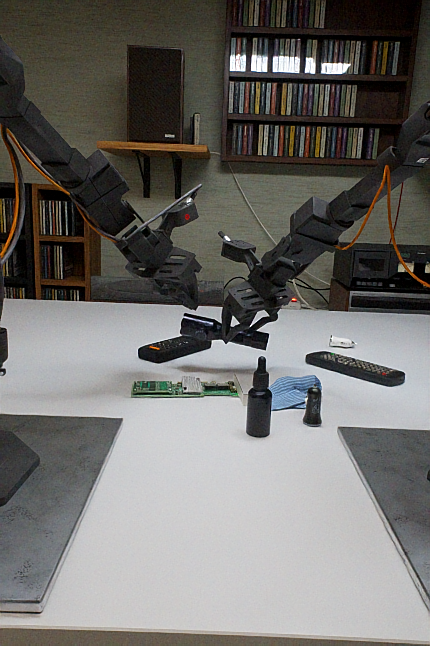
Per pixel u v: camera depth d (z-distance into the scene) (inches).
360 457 25.75
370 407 33.41
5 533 19.03
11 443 25.04
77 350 43.31
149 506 21.72
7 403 31.84
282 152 77.30
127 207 31.06
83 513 20.75
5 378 36.13
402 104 75.94
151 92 68.62
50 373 37.47
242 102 75.89
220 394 34.25
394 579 18.10
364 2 75.62
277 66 76.46
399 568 18.65
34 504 20.84
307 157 77.34
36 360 40.29
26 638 15.65
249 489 23.29
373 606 16.85
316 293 84.65
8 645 15.71
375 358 44.33
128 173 81.60
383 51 74.21
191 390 34.00
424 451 26.69
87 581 17.42
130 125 69.36
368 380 38.33
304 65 75.74
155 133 69.69
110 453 25.82
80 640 15.66
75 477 22.92
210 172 81.22
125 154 78.41
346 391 36.12
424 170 80.29
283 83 75.38
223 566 18.35
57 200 79.01
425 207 81.41
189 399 33.53
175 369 39.38
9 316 54.42
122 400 32.95
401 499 22.22
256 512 21.59
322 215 29.98
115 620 15.88
